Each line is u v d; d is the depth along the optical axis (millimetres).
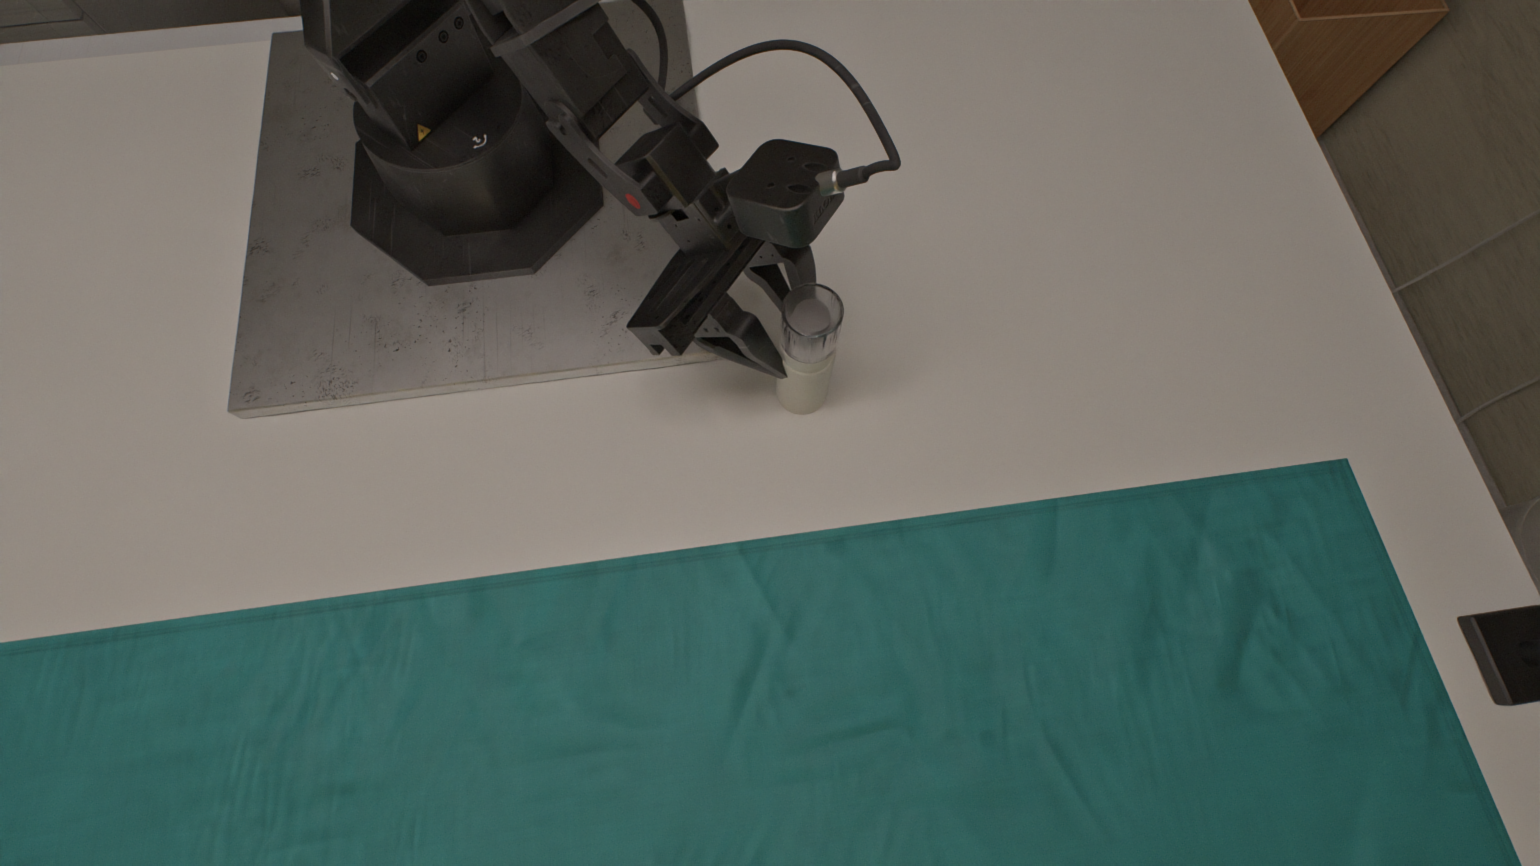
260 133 592
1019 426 529
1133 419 532
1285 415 534
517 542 497
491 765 449
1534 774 454
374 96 440
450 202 514
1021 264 576
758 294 564
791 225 330
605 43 347
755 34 655
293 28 656
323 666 468
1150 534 502
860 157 610
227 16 1538
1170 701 466
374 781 446
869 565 493
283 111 600
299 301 540
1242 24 664
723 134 616
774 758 452
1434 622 485
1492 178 1296
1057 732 459
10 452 516
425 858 432
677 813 441
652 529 501
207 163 601
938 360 547
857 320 557
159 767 447
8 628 475
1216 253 581
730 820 440
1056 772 451
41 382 534
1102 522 505
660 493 510
